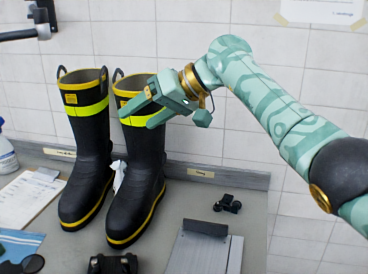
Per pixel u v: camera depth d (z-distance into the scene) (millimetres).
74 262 766
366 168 278
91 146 928
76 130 901
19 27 993
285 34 805
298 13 769
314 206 1037
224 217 920
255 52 849
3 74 1105
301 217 1074
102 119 917
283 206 1069
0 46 1049
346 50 781
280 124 388
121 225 786
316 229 1082
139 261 774
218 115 967
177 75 538
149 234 860
